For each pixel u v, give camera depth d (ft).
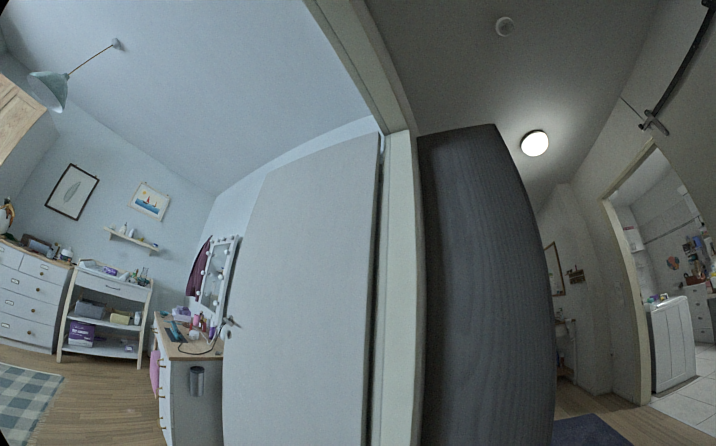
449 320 2.077
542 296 1.700
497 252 2.178
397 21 2.121
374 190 2.355
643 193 4.695
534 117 3.469
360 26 1.359
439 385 1.737
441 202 2.811
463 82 3.114
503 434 1.121
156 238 4.523
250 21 1.773
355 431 1.157
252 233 3.024
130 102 2.072
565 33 1.517
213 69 2.397
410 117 3.488
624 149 2.382
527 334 1.599
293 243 2.467
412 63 2.877
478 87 3.150
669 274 3.047
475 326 1.915
